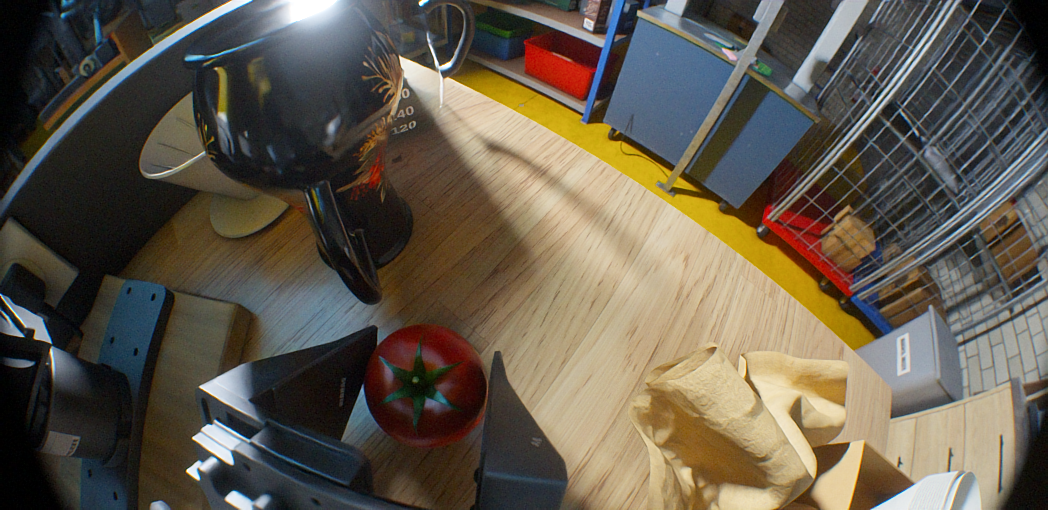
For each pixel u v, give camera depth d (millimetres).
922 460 438
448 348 125
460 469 134
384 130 117
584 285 199
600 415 157
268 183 85
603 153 1659
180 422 94
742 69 932
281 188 90
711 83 1123
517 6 1496
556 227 220
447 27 1850
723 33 1192
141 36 830
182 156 142
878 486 111
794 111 948
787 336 194
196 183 127
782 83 975
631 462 143
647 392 142
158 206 158
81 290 96
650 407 143
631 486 136
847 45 2203
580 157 262
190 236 171
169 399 98
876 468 106
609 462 143
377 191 155
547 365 169
